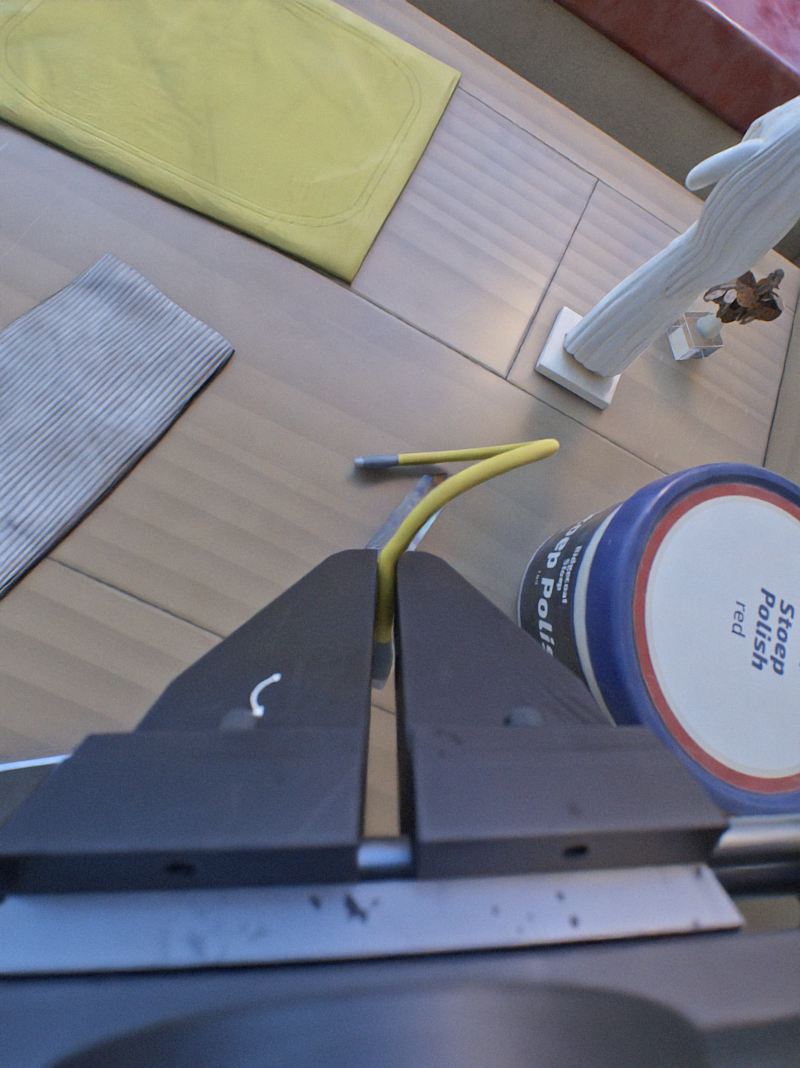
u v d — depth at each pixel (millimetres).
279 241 177
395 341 184
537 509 184
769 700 107
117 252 163
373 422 174
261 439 162
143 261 165
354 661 63
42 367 143
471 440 183
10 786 116
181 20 189
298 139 190
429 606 82
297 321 175
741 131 248
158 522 148
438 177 208
